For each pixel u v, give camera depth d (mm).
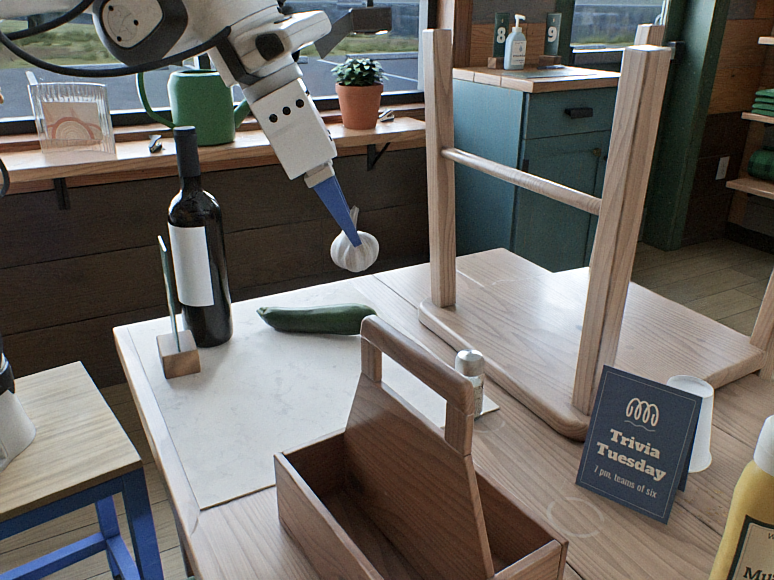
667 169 3386
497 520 611
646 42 1070
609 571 621
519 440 803
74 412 1157
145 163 1821
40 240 1986
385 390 580
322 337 1036
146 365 955
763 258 3419
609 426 699
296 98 642
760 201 3448
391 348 547
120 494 1784
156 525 1681
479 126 2352
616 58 2951
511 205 2280
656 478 675
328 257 2500
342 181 2408
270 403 868
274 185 2285
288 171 663
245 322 1082
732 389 910
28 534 1650
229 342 1020
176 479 735
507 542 605
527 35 2562
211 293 962
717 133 3343
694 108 3184
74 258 2054
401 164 2503
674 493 666
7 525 946
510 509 589
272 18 644
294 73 672
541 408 833
